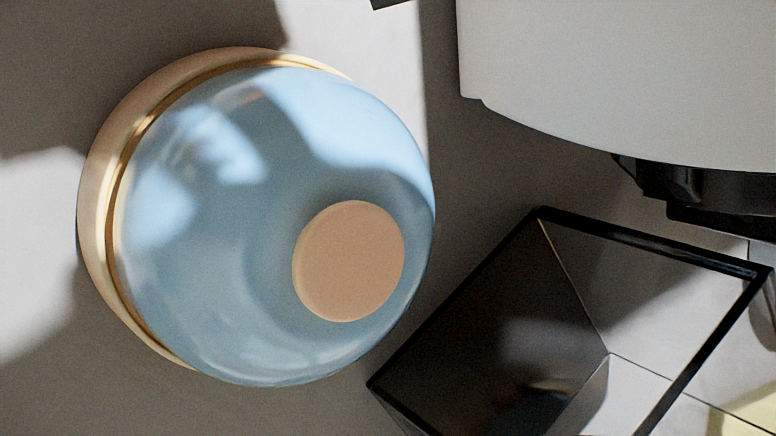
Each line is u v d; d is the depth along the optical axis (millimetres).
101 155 136
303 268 119
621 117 146
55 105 137
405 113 185
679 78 132
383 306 139
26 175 137
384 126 135
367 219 124
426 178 145
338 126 127
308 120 125
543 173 219
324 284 122
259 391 178
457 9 182
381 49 177
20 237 139
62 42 136
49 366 147
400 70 181
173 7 146
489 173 206
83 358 151
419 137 189
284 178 121
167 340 129
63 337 148
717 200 147
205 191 118
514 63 169
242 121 121
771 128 120
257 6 156
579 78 153
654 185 160
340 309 125
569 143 223
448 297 207
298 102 126
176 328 125
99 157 136
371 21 173
